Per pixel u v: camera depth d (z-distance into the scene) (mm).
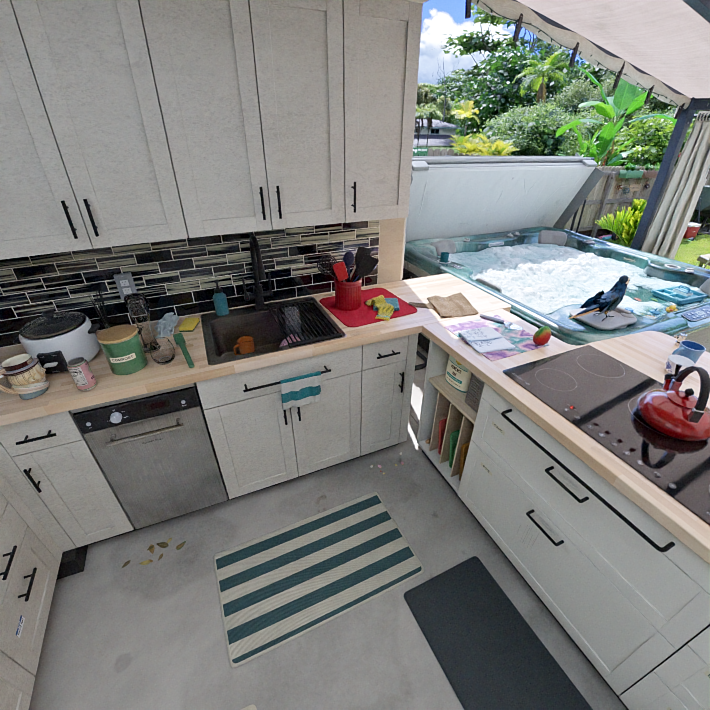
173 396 1453
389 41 1369
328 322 1815
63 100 1082
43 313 1381
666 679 992
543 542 1371
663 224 3270
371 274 2216
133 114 1176
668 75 2512
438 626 1457
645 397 1202
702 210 7721
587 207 6712
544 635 1430
